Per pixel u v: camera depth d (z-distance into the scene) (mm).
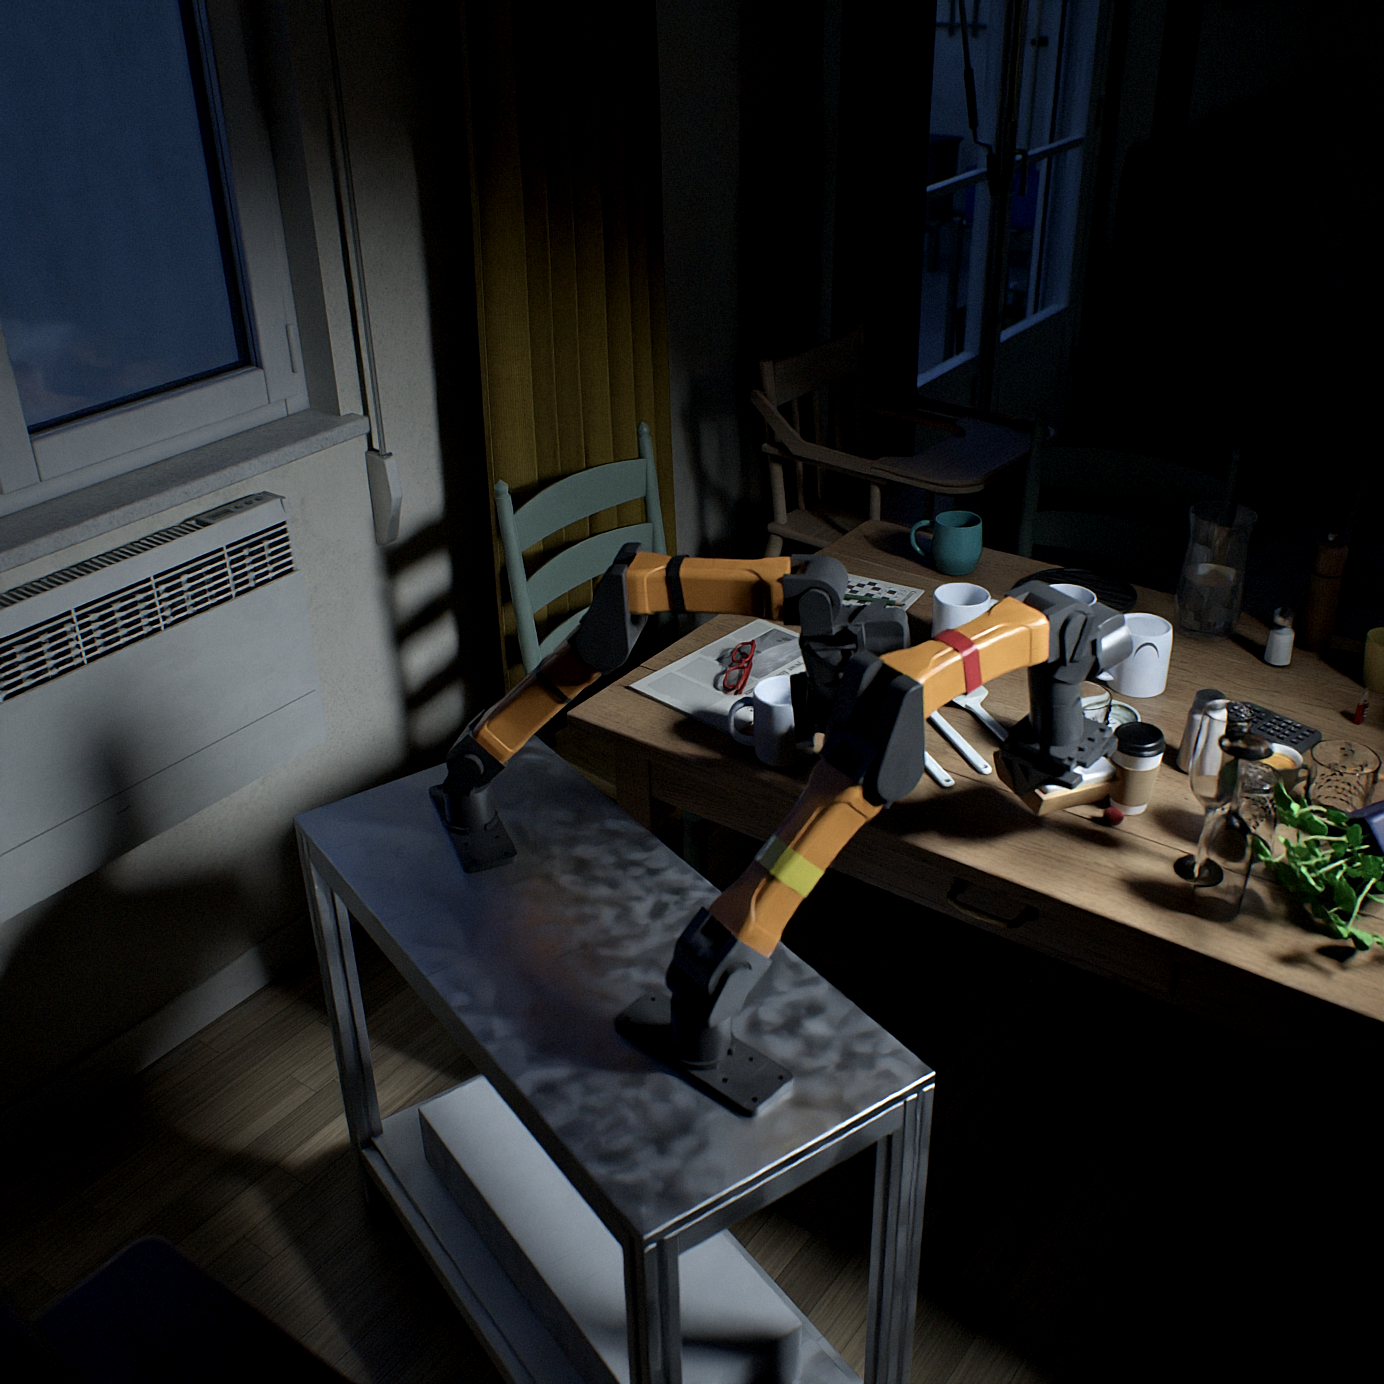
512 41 2334
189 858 2533
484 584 2956
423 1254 2077
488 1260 2018
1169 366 5115
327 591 2621
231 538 2310
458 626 2928
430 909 1779
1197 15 4557
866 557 2548
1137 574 4235
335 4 2298
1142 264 4896
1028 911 1800
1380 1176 2311
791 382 3102
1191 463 4987
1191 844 1800
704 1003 1508
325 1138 2419
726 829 3165
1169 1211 2259
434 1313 2124
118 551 2214
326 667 2669
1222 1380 2009
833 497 3301
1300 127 5655
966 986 2714
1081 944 1781
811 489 3910
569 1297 1844
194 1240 2244
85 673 2157
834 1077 1523
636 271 2777
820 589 1624
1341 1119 2415
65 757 2169
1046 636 1540
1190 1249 2197
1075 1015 2642
